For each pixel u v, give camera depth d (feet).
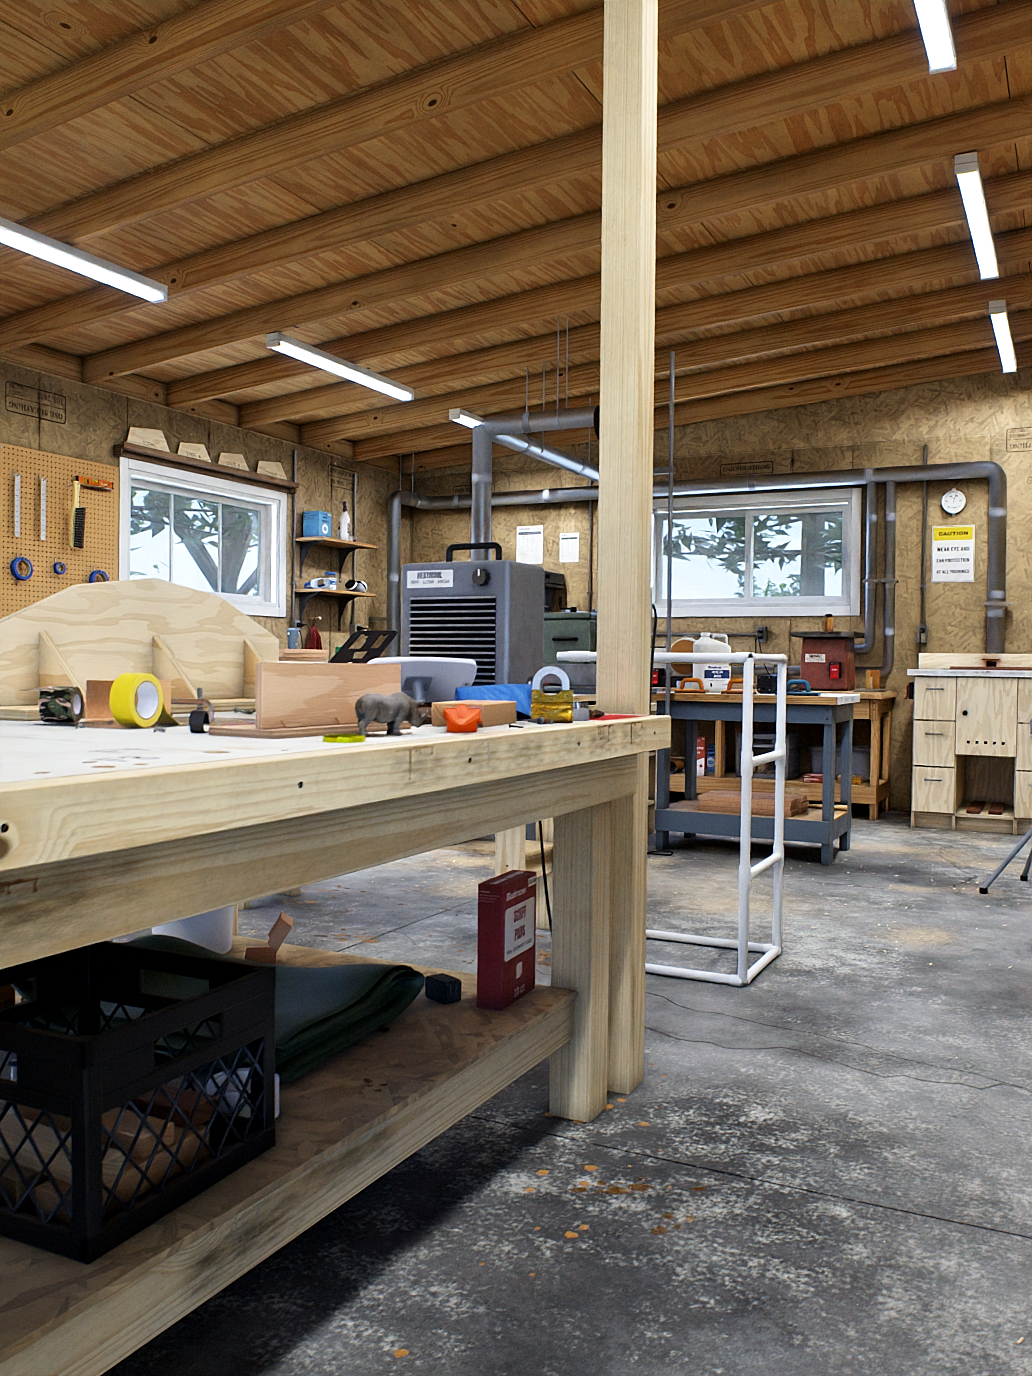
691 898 13.982
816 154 13.124
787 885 14.872
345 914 12.861
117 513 19.406
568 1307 5.000
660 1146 6.723
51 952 3.137
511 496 26.351
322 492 24.810
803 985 10.186
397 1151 5.276
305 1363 4.559
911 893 14.402
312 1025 5.804
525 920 6.941
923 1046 8.543
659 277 16.148
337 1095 5.293
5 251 13.805
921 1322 4.886
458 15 10.111
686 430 24.809
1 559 17.304
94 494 18.958
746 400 23.680
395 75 11.030
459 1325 4.850
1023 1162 6.508
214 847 3.735
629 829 7.513
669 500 17.170
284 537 23.597
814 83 11.161
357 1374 4.494
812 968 10.766
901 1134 6.911
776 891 11.243
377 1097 5.278
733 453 24.325
